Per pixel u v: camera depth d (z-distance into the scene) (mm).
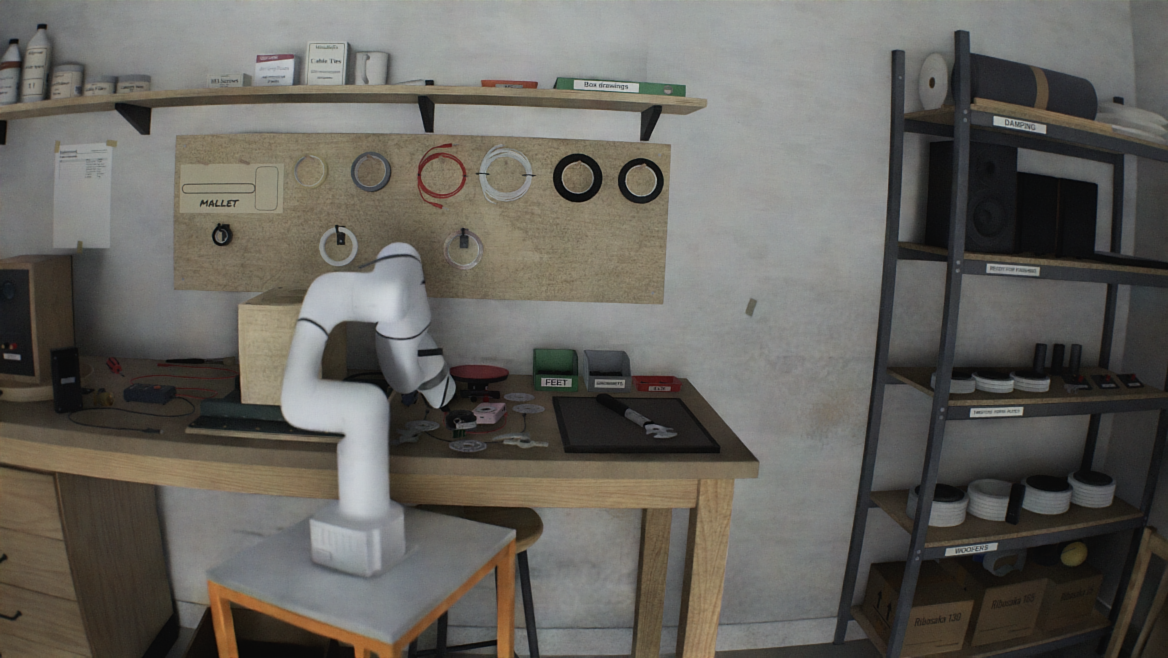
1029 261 1844
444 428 1672
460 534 1376
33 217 2015
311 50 1874
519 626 2303
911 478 2334
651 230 2144
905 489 2338
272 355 1556
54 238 2026
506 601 1412
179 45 1989
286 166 2046
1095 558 2370
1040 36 2167
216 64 2007
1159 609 1842
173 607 2206
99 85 1820
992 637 2061
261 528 2202
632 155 2112
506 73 2076
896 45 2140
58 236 2026
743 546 2319
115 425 1500
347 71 1936
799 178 2175
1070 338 2317
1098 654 2081
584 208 2123
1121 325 2331
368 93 1828
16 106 1738
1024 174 1920
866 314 2245
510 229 2116
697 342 2218
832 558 2351
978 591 2069
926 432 2316
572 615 2310
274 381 1564
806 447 2289
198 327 2106
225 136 2020
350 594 1129
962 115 1776
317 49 1876
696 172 2151
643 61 2098
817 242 2204
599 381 2030
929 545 1934
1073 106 1835
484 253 2120
